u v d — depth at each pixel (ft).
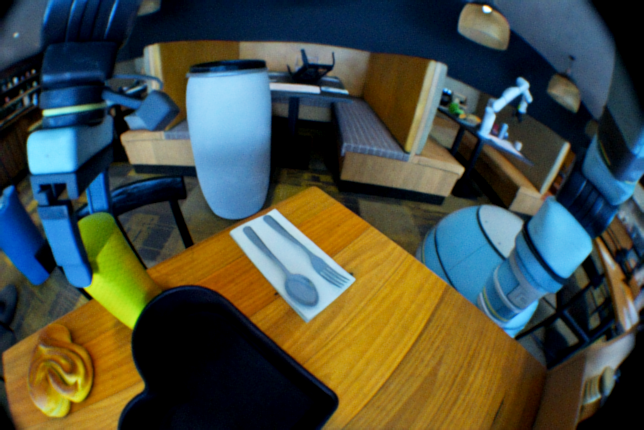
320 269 1.098
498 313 1.142
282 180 6.046
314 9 7.069
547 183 4.608
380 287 1.059
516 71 6.677
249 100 3.162
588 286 1.154
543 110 7.419
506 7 3.551
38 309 1.991
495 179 6.373
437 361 0.746
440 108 6.260
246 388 0.655
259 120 3.526
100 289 0.489
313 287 0.998
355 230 1.359
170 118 0.445
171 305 0.744
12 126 3.596
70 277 0.366
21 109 5.513
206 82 2.801
